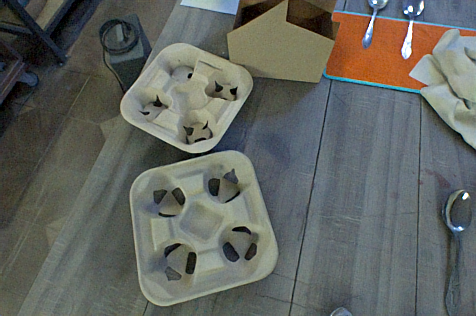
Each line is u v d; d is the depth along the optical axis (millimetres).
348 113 497
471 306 374
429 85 508
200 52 505
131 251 414
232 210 388
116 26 1190
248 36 431
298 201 437
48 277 404
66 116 1406
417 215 424
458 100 462
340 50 548
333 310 377
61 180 1269
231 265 382
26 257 1141
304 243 412
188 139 472
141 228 391
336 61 538
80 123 1385
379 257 402
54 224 1191
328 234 416
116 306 387
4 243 1166
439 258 398
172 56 514
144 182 410
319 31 568
